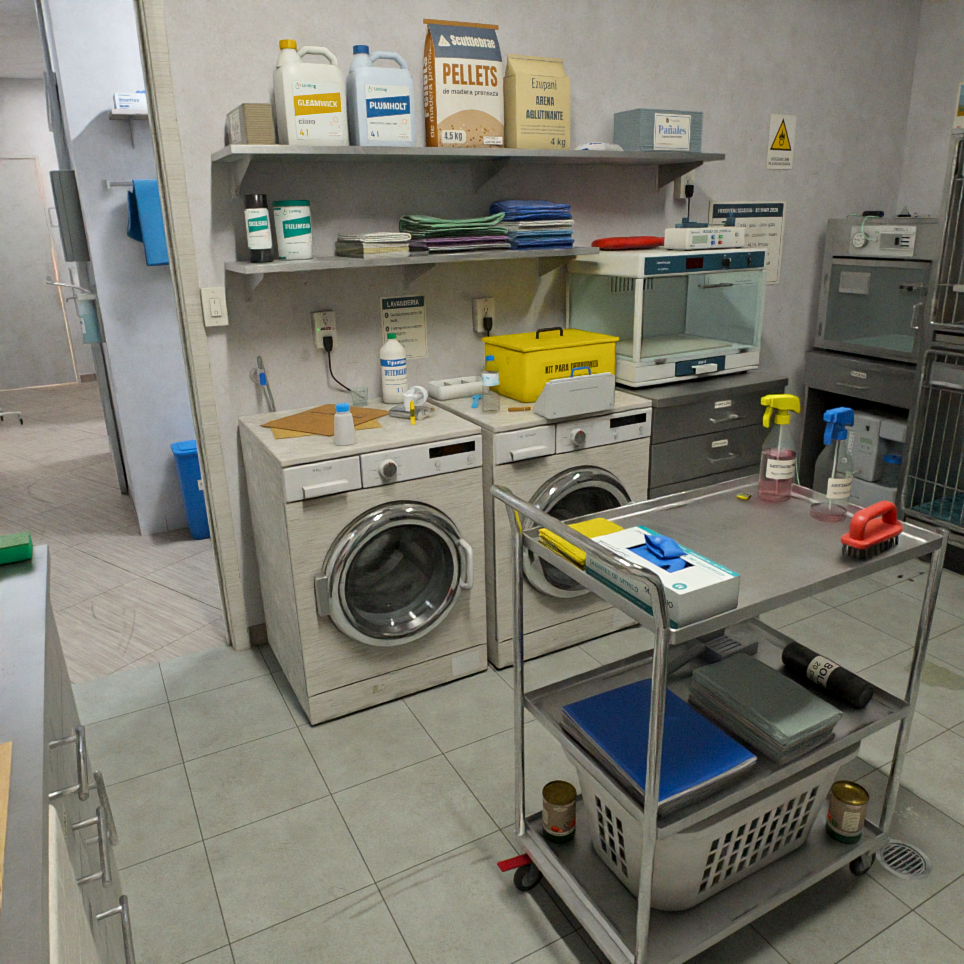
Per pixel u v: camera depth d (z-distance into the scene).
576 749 1.424
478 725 2.274
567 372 2.555
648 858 1.239
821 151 3.377
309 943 1.590
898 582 3.061
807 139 3.318
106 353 3.692
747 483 1.743
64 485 4.489
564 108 2.532
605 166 2.873
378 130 2.265
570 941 1.581
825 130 3.354
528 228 2.527
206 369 2.381
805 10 3.117
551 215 2.552
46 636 1.072
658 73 2.870
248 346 2.436
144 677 2.554
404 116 2.290
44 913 0.635
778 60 3.122
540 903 1.673
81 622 2.920
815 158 3.371
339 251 2.425
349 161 2.396
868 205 3.618
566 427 2.375
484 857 1.800
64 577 3.302
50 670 1.181
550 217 2.562
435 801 1.979
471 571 2.273
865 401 3.871
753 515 1.574
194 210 2.251
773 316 3.517
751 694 1.492
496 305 2.819
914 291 3.089
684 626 1.140
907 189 3.654
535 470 2.369
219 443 2.464
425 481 2.217
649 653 1.746
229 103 2.214
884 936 1.563
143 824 1.920
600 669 1.683
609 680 1.668
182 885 1.738
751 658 1.608
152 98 2.133
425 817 1.927
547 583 2.458
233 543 2.579
